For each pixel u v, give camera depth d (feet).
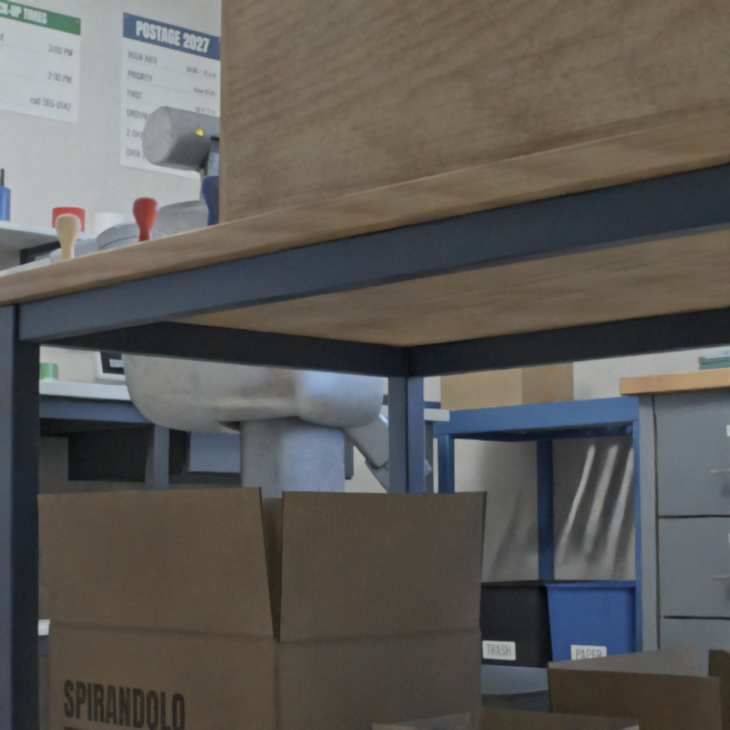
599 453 14.949
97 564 5.744
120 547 5.638
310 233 4.814
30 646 6.048
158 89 14.527
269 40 5.049
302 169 4.893
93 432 12.857
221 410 9.115
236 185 5.118
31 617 6.062
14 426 6.077
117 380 13.069
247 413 9.077
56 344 6.269
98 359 12.941
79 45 13.925
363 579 5.342
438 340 7.432
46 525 5.967
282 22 5.009
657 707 5.289
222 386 9.057
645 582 11.543
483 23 4.391
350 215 4.693
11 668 5.984
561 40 4.187
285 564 5.099
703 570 11.183
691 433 11.336
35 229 12.496
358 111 4.731
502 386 14.315
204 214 9.382
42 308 6.004
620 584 14.121
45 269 5.852
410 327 6.959
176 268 5.373
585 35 4.129
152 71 14.491
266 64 5.051
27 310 6.080
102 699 5.722
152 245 5.383
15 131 13.402
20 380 6.112
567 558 15.137
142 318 5.541
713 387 11.132
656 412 11.599
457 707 5.639
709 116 3.812
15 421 6.082
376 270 4.722
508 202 4.338
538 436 15.303
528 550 15.487
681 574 11.315
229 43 5.195
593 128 4.093
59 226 6.159
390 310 6.427
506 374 14.290
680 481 11.376
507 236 4.364
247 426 9.217
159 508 5.462
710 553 11.151
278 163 4.976
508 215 4.366
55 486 13.436
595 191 4.155
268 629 5.091
